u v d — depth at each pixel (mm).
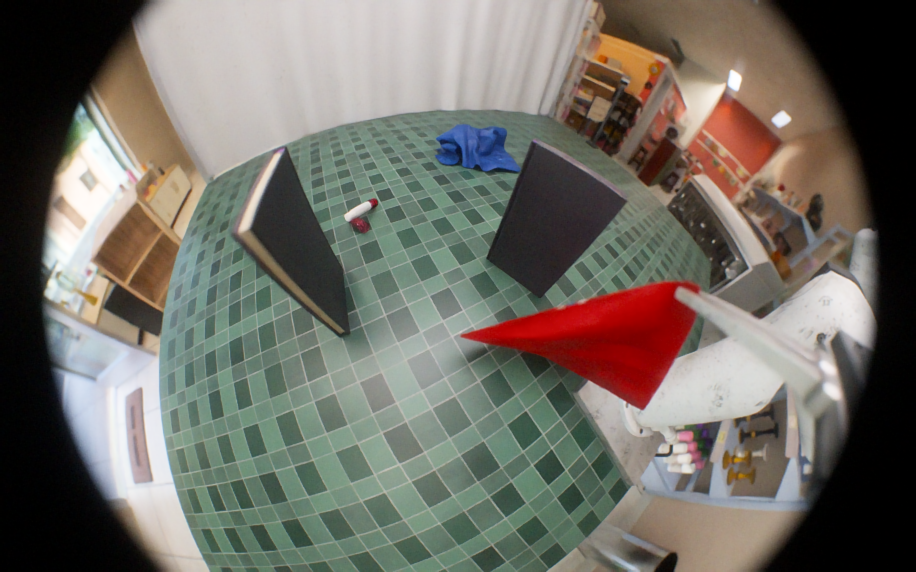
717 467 247
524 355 269
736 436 293
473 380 244
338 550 98
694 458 414
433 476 177
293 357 218
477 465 190
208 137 296
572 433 216
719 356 112
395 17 348
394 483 166
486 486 176
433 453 192
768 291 384
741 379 77
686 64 1889
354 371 227
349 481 156
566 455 200
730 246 514
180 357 154
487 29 479
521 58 639
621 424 209
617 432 203
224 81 214
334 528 116
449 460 190
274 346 218
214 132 302
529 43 576
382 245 330
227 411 151
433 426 209
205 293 222
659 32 1583
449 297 299
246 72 245
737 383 80
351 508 138
